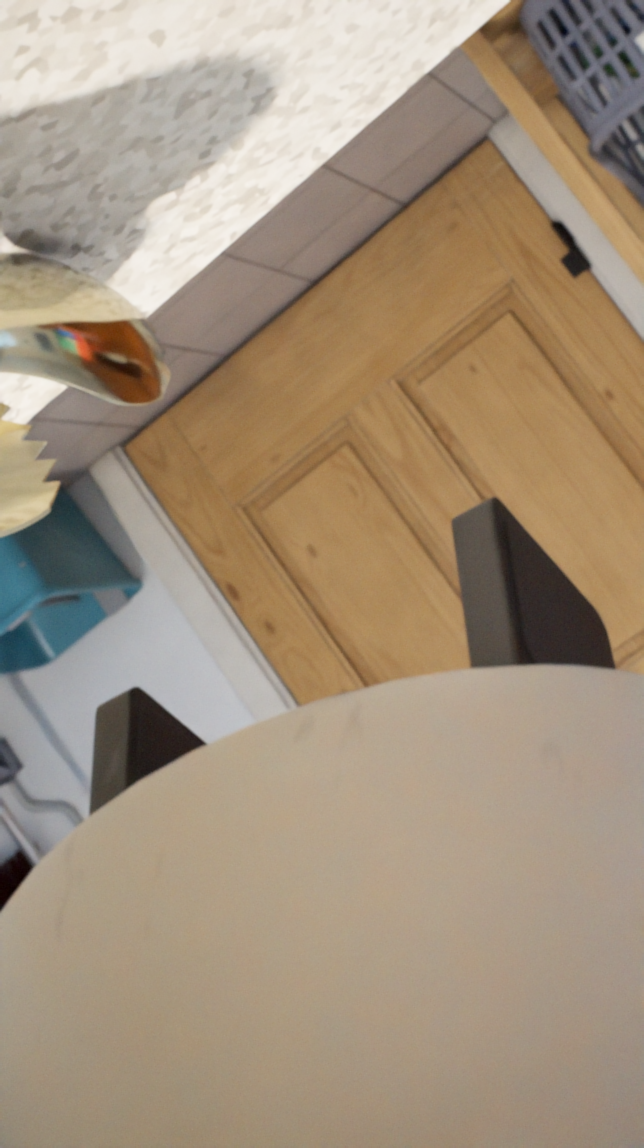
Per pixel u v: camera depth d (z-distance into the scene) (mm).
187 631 3237
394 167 2898
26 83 207
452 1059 106
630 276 2927
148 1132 111
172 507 3238
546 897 113
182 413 3224
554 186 2964
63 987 125
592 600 2990
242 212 278
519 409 3019
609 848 115
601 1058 105
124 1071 116
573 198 2954
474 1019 107
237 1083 110
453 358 3054
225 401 3195
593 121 2460
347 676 3137
